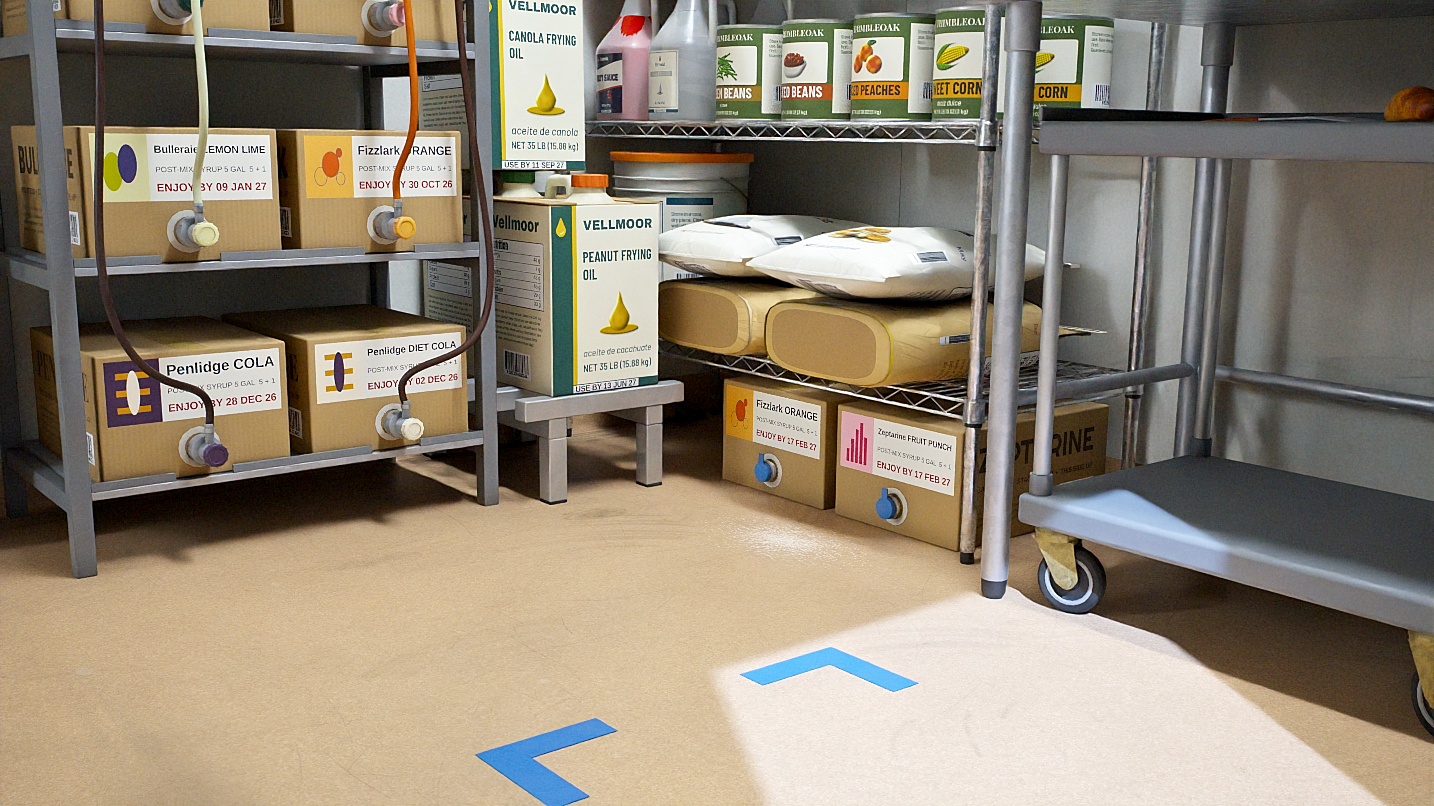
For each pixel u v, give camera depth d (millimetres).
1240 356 2338
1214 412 2388
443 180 2397
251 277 2664
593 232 2530
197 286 2602
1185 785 1481
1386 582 1619
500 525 2423
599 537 2360
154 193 2097
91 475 2167
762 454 2622
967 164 2749
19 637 1862
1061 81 2321
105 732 1573
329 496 2599
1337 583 1644
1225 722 1643
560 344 2523
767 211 3228
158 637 1869
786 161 3158
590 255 2534
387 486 2678
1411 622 1581
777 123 2456
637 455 2708
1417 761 1546
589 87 3078
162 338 2271
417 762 1509
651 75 2820
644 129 3190
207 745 1544
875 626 1949
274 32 2162
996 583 2060
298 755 1522
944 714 1654
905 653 1848
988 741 1582
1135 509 1924
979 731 1608
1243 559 1737
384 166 2325
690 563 2223
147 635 1875
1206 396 2231
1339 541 1783
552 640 1878
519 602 2028
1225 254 2339
